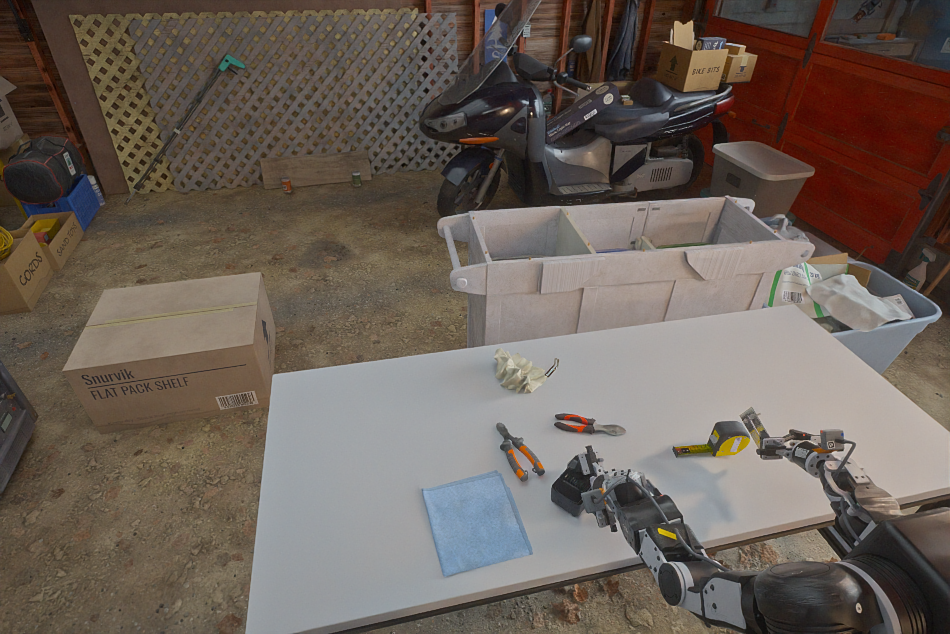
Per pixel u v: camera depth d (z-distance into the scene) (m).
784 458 1.304
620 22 4.739
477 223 2.081
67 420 2.345
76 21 3.640
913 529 0.599
